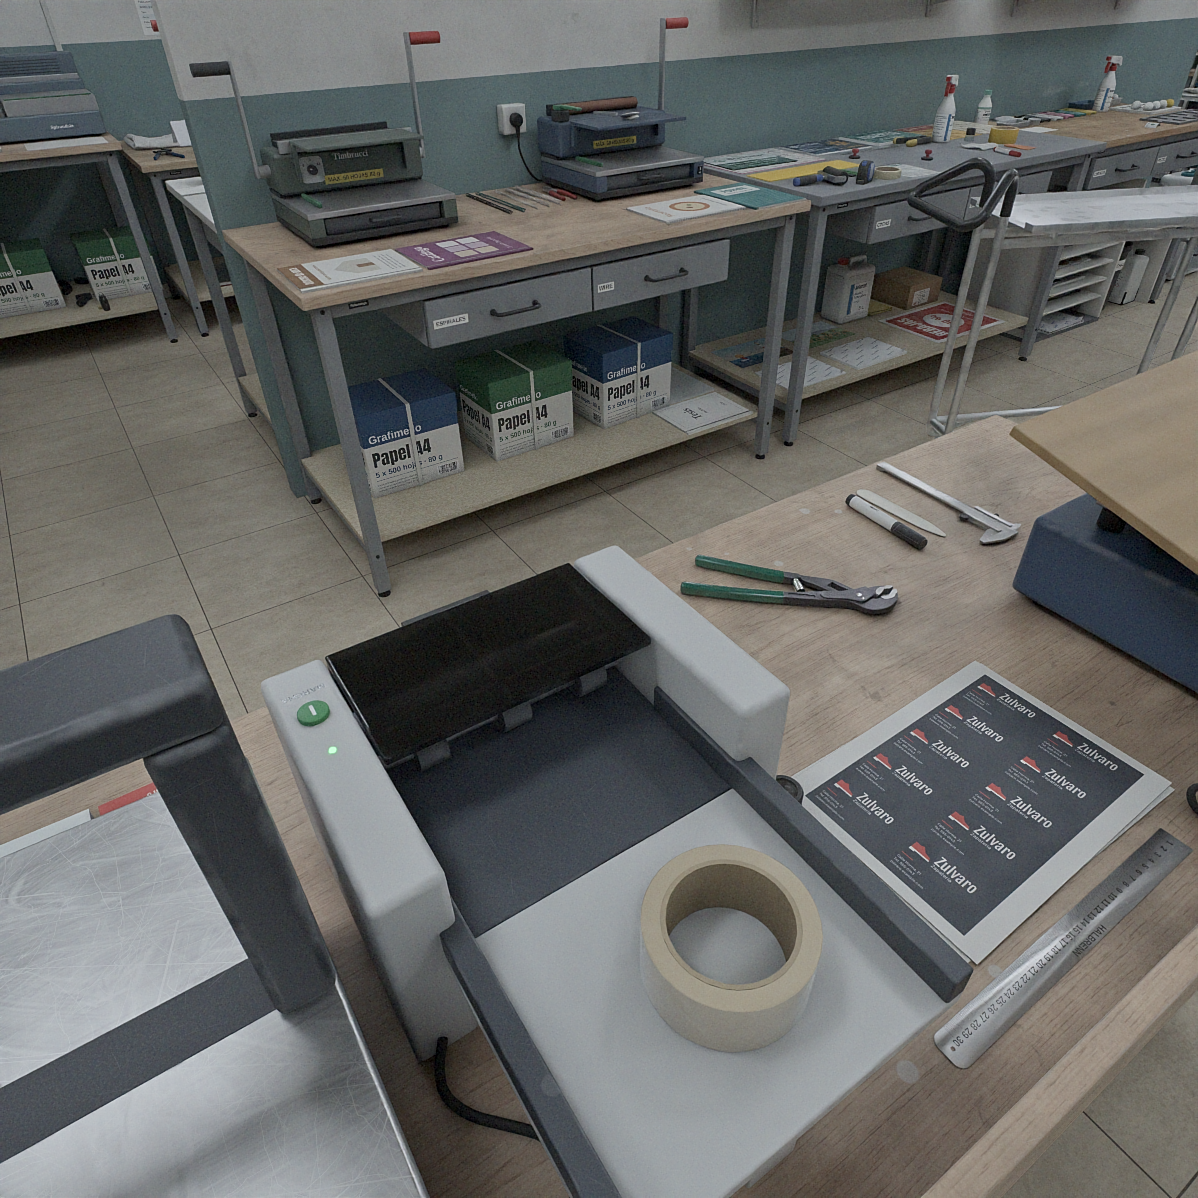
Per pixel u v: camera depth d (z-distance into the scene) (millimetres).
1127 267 4304
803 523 1129
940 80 3603
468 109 2580
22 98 3554
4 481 3047
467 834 584
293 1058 380
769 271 3613
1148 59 4331
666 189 2705
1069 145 3229
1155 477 800
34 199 4187
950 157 3069
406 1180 341
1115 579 869
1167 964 497
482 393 2624
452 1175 527
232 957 419
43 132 3625
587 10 2629
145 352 4057
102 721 265
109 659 286
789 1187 519
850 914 531
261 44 2206
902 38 3374
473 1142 541
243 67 2210
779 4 2844
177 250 3959
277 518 2816
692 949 514
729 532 1114
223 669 2212
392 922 467
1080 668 892
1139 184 3842
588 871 560
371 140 2177
